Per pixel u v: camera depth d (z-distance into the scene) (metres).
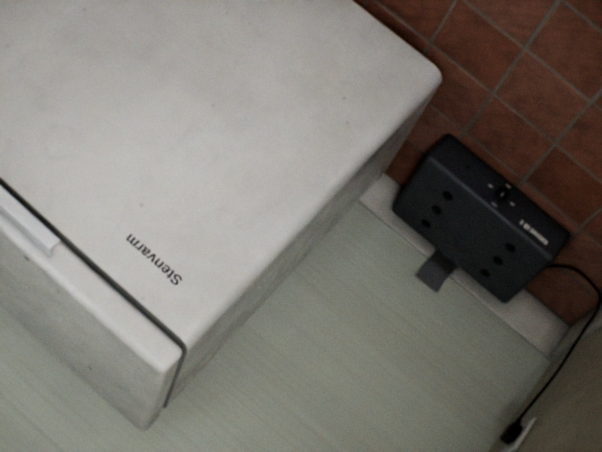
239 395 2.070
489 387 2.205
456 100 2.024
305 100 1.820
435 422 2.141
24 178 1.631
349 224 2.298
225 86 1.794
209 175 1.712
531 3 1.715
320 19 1.907
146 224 1.647
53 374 1.997
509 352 2.252
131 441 1.977
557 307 2.285
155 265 1.621
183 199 1.682
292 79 1.833
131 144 1.703
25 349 2.005
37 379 1.985
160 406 1.816
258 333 2.137
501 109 1.955
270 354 2.124
